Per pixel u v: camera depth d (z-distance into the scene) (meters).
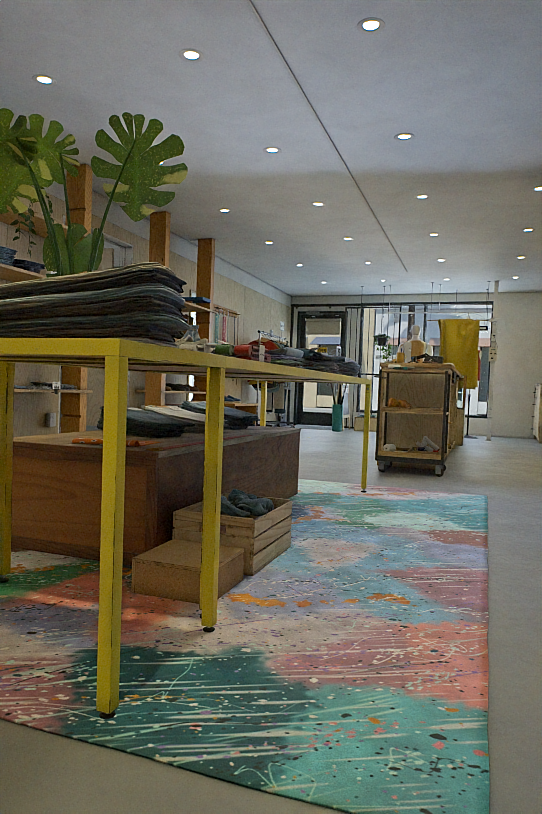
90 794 0.961
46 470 2.287
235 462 2.815
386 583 2.080
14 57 3.335
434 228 6.439
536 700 1.315
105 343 1.144
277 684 1.337
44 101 3.848
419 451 4.942
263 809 0.942
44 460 2.289
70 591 1.883
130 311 1.383
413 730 1.170
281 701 1.265
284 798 0.969
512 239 6.764
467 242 6.970
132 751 1.069
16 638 1.525
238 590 1.951
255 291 9.621
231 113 3.921
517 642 1.625
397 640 1.600
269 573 2.144
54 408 5.231
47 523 2.292
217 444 1.585
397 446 5.455
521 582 2.159
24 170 2.096
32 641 1.511
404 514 3.291
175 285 1.429
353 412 11.073
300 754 1.079
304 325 11.444
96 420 6.442
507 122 3.900
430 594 1.978
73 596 1.840
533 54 3.118
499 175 4.834
